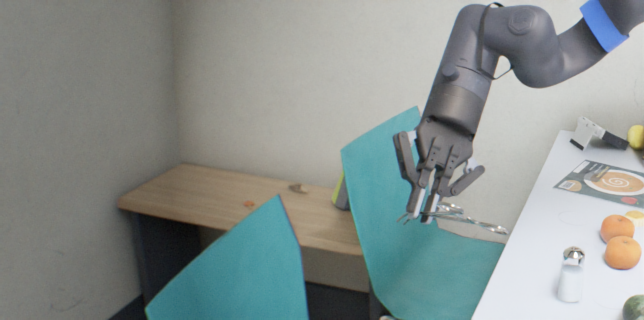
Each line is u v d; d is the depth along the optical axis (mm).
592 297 1044
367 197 1409
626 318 949
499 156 1914
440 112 848
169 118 1930
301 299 1126
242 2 1836
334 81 1886
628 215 1316
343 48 1854
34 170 1401
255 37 1865
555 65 934
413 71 1859
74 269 1568
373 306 1741
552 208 1349
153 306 742
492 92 1859
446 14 1803
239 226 965
